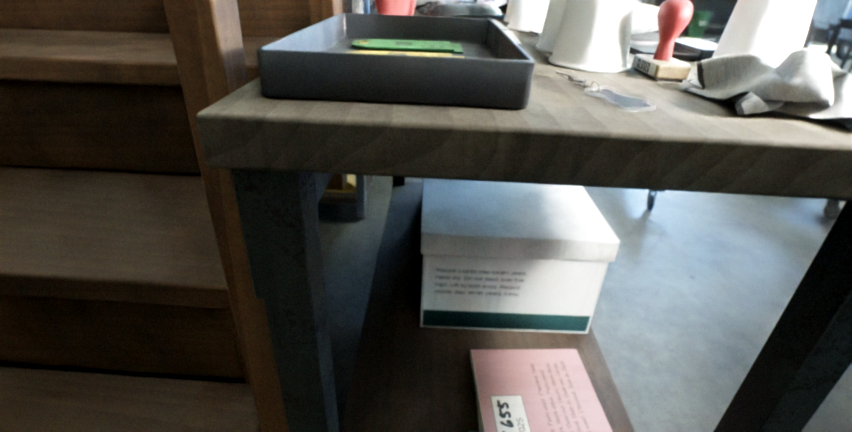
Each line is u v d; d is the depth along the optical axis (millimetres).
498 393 794
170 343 603
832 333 376
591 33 443
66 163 772
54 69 659
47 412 571
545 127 281
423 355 918
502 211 954
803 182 287
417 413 796
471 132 280
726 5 9227
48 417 565
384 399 819
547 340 968
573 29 453
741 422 469
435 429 769
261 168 298
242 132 285
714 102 361
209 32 328
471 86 305
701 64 382
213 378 713
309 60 300
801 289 402
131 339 603
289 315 388
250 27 902
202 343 601
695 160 283
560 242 865
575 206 988
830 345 383
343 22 561
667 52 431
